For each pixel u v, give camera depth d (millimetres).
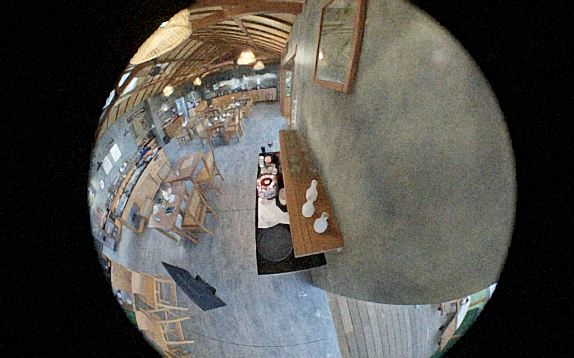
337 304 1237
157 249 1156
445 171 116
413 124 165
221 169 2699
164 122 3363
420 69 84
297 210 640
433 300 85
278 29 1109
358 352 612
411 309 933
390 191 268
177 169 1590
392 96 190
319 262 877
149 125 2451
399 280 207
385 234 287
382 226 301
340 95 410
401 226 232
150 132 2751
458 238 81
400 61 115
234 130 3163
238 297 1175
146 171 1504
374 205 335
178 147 3454
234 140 3613
